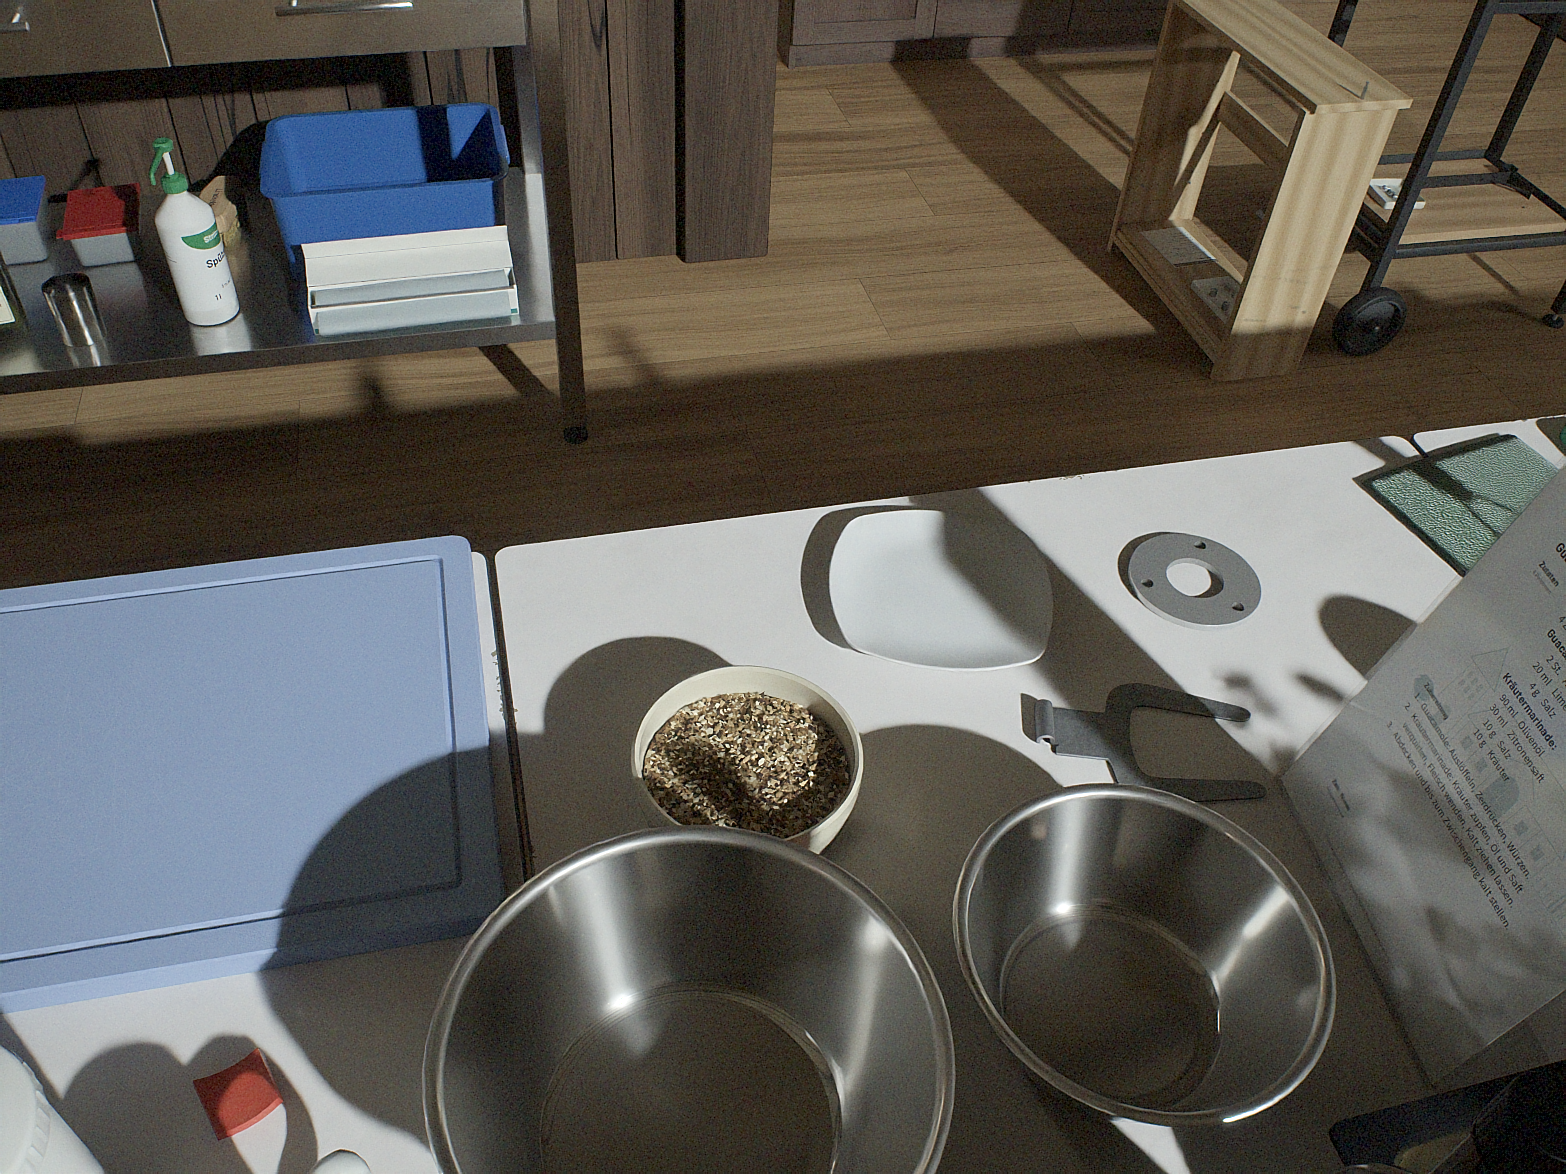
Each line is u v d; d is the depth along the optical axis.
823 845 0.749
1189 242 2.688
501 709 0.852
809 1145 0.637
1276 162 2.435
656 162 2.532
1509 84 3.601
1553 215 2.553
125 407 2.241
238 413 2.243
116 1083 0.660
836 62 3.428
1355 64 2.189
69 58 1.587
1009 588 0.945
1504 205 2.571
